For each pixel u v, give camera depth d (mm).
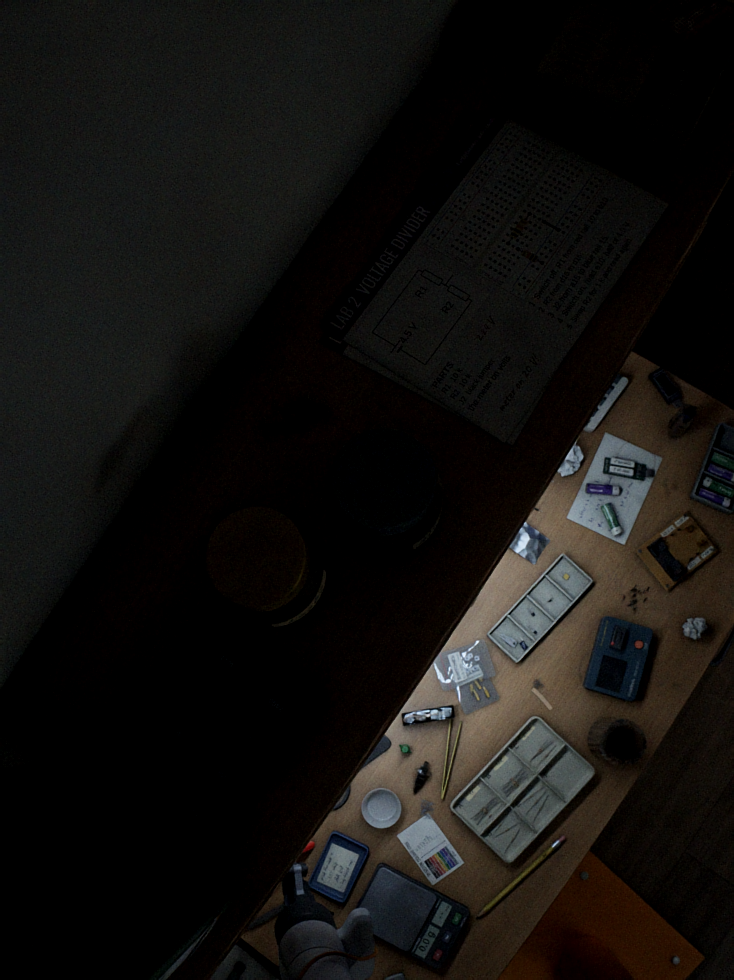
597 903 1784
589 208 534
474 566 518
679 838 1775
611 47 503
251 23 380
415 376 544
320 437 556
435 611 520
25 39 279
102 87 327
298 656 536
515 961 1806
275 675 527
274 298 580
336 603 535
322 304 570
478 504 524
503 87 565
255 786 519
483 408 530
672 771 1803
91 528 561
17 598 528
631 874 1788
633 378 1238
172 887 464
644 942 1744
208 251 478
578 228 533
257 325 579
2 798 447
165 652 557
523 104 559
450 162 563
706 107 519
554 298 530
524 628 1217
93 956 336
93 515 552
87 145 341
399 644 522
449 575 521
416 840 1207
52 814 468
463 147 562
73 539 547
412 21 515
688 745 1803
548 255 536
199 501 568
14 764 511
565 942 1787
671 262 517
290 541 464
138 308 452
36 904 353
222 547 472
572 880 1806
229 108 409
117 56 322
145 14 320
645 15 497
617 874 1796
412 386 545
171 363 521
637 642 1155
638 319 517
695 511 1185
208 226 462
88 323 421
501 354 533
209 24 356
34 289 370
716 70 483
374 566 533
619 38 503
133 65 333
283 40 411
